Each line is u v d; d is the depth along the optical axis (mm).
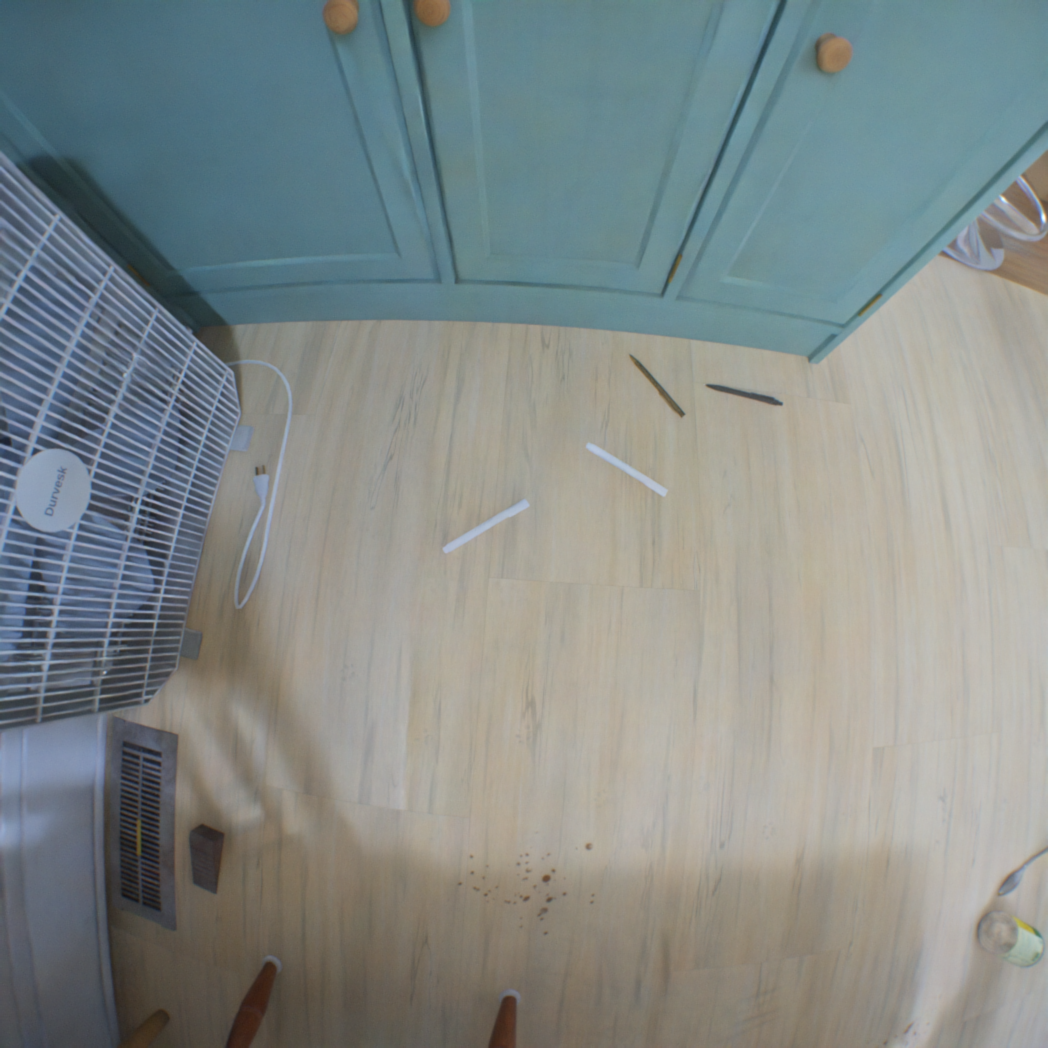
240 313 670
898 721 549
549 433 650
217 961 471
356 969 478
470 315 676
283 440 645
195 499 577
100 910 466
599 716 562
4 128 272
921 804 517
